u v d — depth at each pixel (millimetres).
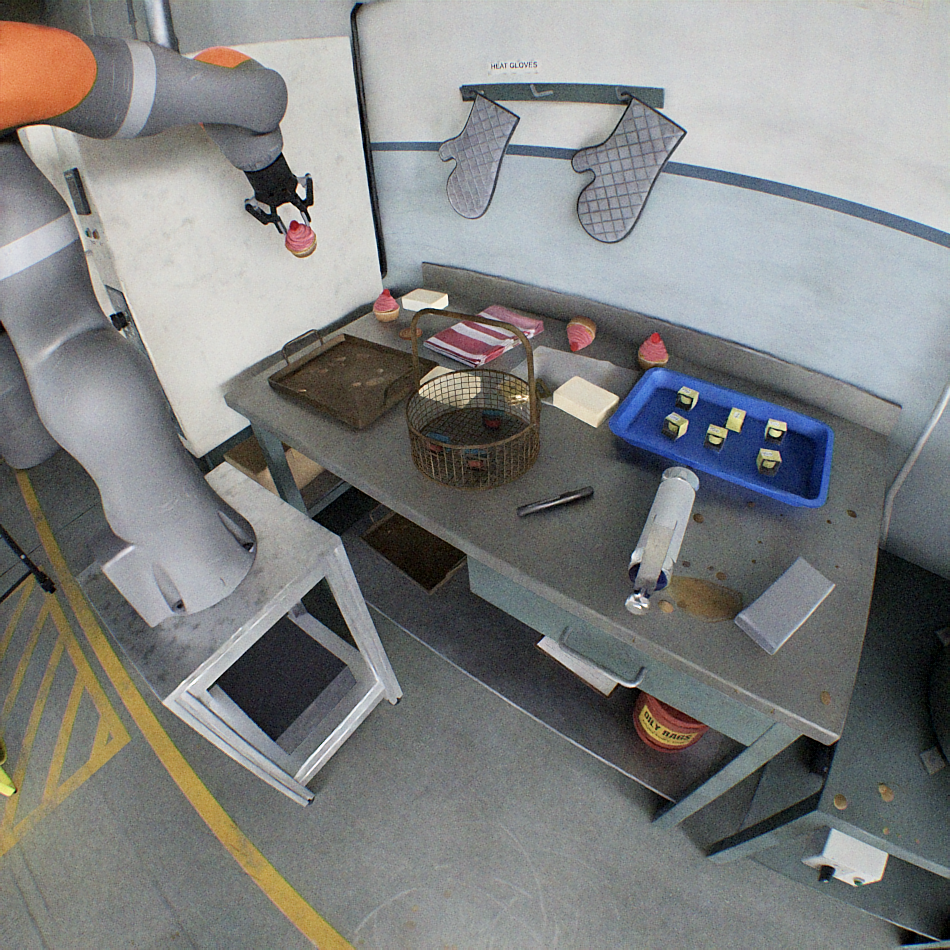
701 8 636
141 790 1069
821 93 611
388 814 1072
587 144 929
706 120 762
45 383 497
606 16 738
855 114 596
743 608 588
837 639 537
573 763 1154
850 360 838
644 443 790
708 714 608
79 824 964
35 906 757
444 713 1276
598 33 768
